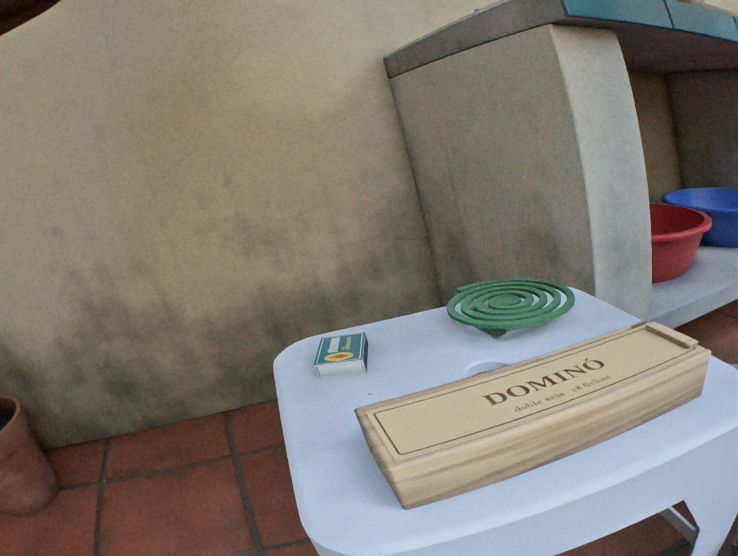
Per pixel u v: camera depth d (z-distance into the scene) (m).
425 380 0.342
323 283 1.035
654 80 1.122
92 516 0.700
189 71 0.786
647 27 0.459
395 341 0.413
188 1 0.720
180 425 1.022
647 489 0.221
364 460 0.262
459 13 0.898
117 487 0.795
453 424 0.228
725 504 0.262
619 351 0.264
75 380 0.922
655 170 1.227
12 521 0.661
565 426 0.221
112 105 0.761
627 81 0.508
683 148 1.206
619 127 0.528
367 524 0.209
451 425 0.227
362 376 0.362
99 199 0.821
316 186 0.955
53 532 0.643
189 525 0.683
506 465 0.220
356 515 0.216
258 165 0.903
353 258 1.036
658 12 0.446
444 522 0.203
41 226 0.796
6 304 0.816
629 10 0.433
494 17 0.526
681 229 0.917
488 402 0.241
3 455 0.634
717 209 0.874
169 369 0.988
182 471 0.845
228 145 0.869
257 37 0.799
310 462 0.266
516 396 0.241
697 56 0.707
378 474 0.248
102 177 0.808
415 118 0.882
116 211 0.841
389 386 0.342
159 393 0.999
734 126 0.996
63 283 0.850
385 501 0.225
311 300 1.040
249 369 1.050
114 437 0.989
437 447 0.212
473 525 0.201
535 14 0.458
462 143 0.766
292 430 0.303
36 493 0.702
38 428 0.922
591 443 0.234
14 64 0.646
